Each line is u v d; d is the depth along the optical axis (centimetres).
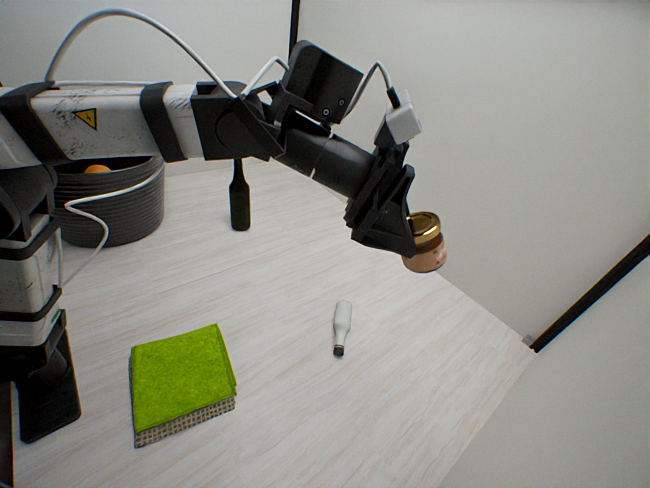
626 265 53.7
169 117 26.2
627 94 48.5
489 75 62.9
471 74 65.5
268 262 80.8
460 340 70.3
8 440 102.3
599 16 48.3
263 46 102.0
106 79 81.8
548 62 54.9
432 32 69.3
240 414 50.6
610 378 24.2
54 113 24.7
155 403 48.3
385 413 54.5
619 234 54.4
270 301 70.5
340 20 88.6
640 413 17.0
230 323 64.2
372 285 80.1
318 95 28.1
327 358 61.3
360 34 84.7
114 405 48.8
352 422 52.4
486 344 70.5
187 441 46.5
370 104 89.2
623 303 39.5
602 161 53.2
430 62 71.7
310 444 48.8
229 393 51.7
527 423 33.5
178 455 45.0
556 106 55.9
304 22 100.4
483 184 70.5
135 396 48.5
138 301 64.9
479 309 79.3
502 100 62.4
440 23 67.3
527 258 67.8
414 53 74.1
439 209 81.7
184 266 74.9
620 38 47.3
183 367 53.5
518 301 72.3
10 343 39.0
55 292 40.8
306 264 82.5
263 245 86.0
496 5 58.4
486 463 34.6
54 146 25.9
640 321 28.7
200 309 65.8
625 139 50.2
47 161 26.6
